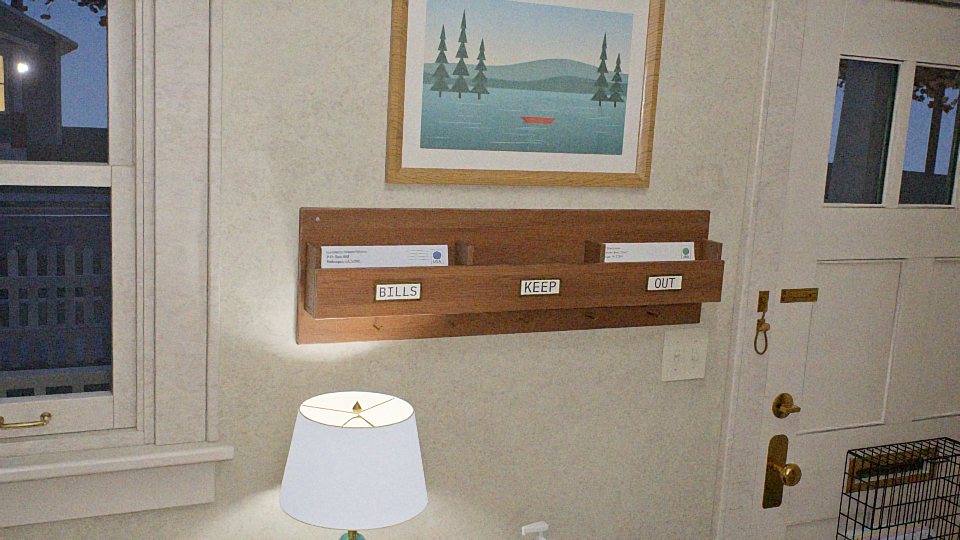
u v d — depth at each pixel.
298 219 1.696
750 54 2.041
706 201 2.060
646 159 1.956
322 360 1.760
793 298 2.203
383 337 1.788
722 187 2.071
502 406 1.938
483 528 1.970
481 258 1.844
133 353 1.639
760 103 2.047
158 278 1.597
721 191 2.072
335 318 1.666
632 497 2.118
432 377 1.860
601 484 2.076
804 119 2.133
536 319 1.919
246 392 1.711
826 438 2.336
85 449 1.613
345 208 1.714
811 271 2.221
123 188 1.586
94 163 1.606
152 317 1.621
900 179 2.287
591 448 2.048
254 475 1.745
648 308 2.029
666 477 2.148
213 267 1.621
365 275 1.675
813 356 2.288
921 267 2.369
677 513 2.180
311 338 1.729
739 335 2.129
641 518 2.139
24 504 1.572
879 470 2.279
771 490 2.285
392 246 1.761
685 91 1.988
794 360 2.247
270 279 1.694
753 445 2.217
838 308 2.295
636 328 2.042
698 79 1.996
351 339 1.762
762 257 2.130
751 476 2.232
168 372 1.631
